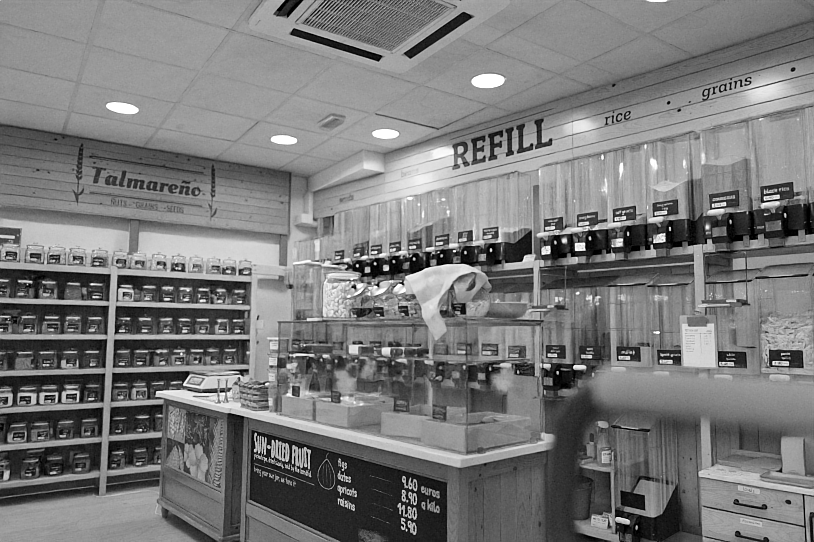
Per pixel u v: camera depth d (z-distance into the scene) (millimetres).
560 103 3942
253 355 5213
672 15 2916
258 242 5685
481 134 4408
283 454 2909
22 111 4250
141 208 5008
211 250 5429
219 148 5078
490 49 3277
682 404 383
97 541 3513
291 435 2842
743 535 2602
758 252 3028
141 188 5020
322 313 3041
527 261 3711
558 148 3929
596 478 3766
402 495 2243
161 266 4883
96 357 4610
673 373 398
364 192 5331
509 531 2189
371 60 3346
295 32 3042
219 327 5124
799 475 2606
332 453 2601
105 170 4875
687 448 3390
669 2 2802
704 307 2790
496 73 3574
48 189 4640
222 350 5386
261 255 5692
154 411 4966
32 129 4623
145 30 3093
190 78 3677
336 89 3830
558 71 3547
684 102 3363
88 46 3268
